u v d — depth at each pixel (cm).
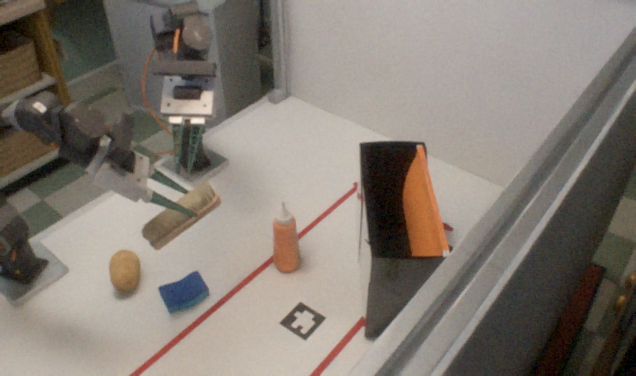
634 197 265.5
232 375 109.8
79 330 118.4
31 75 258.8
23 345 115.3
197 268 132.2
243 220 145.0
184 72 105.7
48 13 301.2
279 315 121.1
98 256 135.6
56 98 94.5
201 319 120.5
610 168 70.6
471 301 36.8
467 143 154.6
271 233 141.1
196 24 106.5
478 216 144.6
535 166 48.0
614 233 246.6
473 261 40.8
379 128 174.0
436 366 33.1
